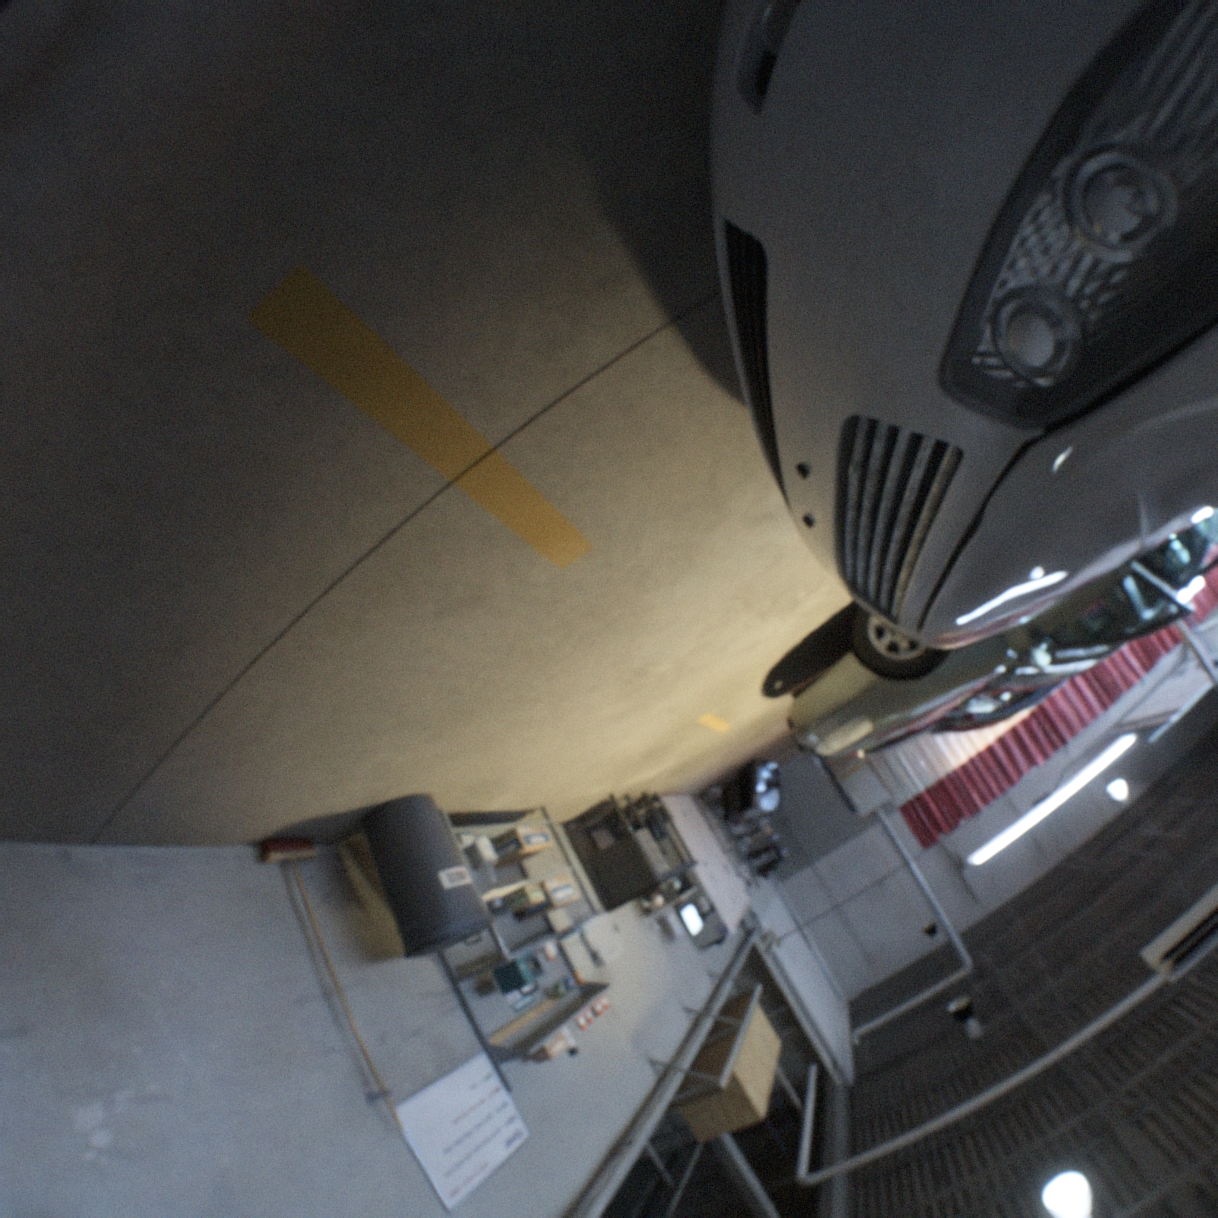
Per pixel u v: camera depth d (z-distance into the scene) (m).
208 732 1.382
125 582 0.867
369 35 0.424
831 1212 4.280
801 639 3.793
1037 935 8.626
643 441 1.354
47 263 0.415
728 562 2.181
